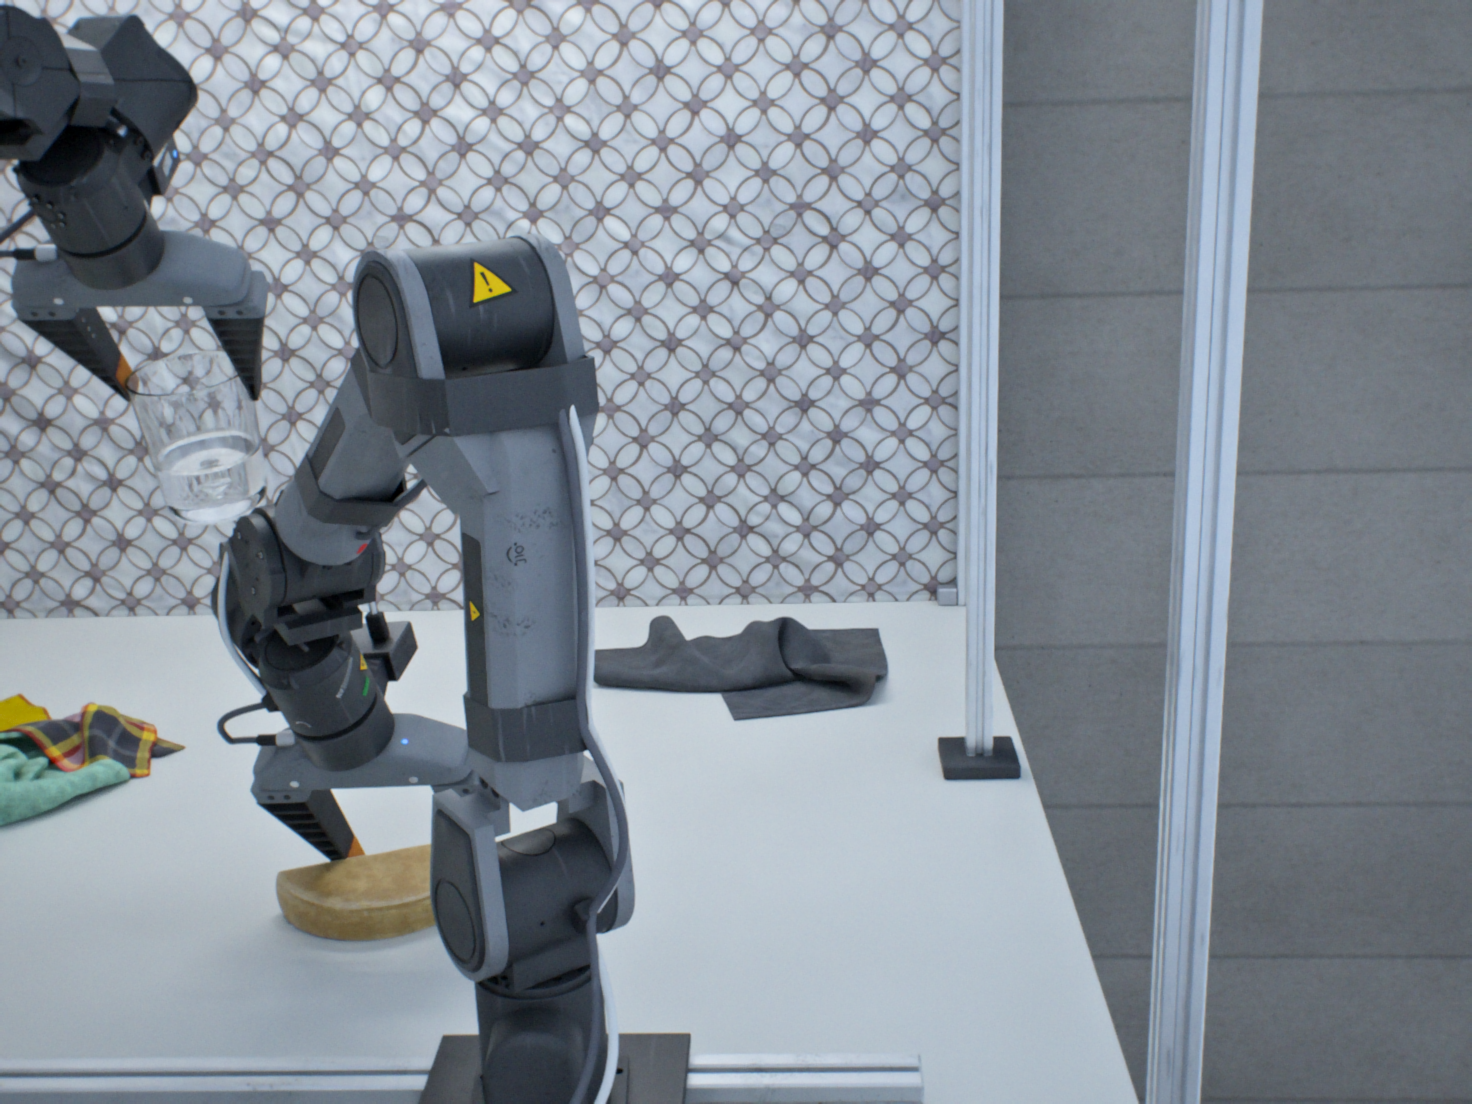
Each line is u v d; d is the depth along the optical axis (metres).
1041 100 1.650
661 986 1.034
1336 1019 1.931
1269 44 1.623
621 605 1.739
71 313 1.059
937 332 1.643
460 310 0.724
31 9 1.585
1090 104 1.648
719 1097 0.885
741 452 1.686
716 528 1.710
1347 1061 1.946
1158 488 1.758
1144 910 1.904
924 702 1.461
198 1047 0.987
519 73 1.585
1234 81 0.635
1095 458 1.753
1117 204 1.675
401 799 1.307
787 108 1.585
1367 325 1.696
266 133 1.611
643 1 1.562
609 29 1.570
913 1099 0.881
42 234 1.647
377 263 0.724
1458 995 1.913
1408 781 1.839
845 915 1.110
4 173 1.631
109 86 0.933
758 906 1.126
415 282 0.714
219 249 1.036
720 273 1.634
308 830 1.122
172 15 1.582
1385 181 1.654
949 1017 0.991
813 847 1.206
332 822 1.128
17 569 1.752
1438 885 1.874
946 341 1.645
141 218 0.989
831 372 1.658
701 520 1.708
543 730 0.764
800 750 1.371
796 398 1.667
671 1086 0.873
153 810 1.302
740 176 1.606
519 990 0.802
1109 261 1.692
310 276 1.650
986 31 1.165
